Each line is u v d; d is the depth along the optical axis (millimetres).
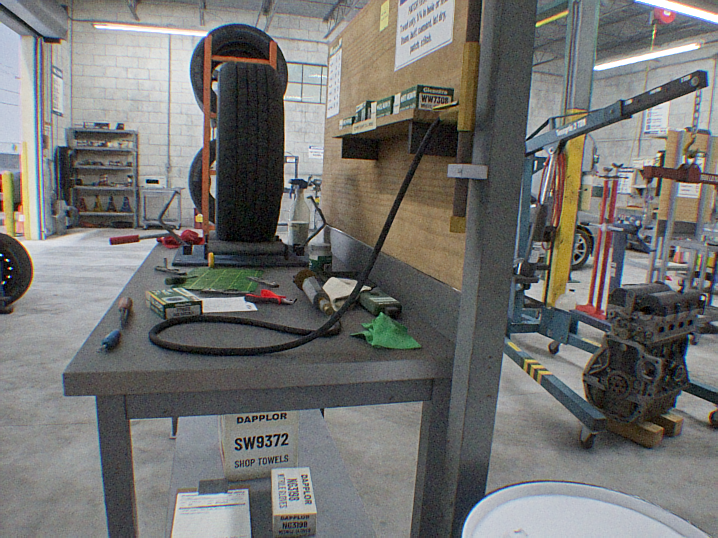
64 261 6105
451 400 896
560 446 2375
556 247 4715
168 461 2075
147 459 2076
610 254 9707
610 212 4611
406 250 1301
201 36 9625
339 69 1991
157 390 800
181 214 10182
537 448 2351
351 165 1816
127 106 9515
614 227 3798
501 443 2387
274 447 1669
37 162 7425
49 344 3298
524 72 756
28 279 4038
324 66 10464
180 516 1442
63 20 7006
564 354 3715
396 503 1899
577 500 824
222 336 977
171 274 1506
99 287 4925
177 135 9870
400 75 1339
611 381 2474
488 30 768
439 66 1105
